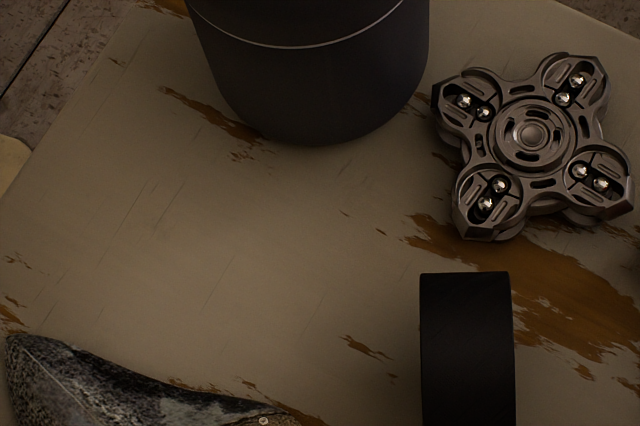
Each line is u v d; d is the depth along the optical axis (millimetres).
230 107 564
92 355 530
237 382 528
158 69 572
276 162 555
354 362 527
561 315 527
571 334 524
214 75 541
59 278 546
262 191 552
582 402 516
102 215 553
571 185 528
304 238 544
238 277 541
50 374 522
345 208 547
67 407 514
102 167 560
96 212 554
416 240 541
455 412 469
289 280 539
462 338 469
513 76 560
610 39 562
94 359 529
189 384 529
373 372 525
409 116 557
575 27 565
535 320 527
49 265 548
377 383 524
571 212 533
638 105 552
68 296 544
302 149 556
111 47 577
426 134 555
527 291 531
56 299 543
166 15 580
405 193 547
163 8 581
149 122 565
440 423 470
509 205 527
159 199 554
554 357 522
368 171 551
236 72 509
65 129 567
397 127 556
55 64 1307
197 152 559
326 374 526
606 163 529
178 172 557
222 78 528
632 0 1285
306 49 479
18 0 1332
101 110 568
